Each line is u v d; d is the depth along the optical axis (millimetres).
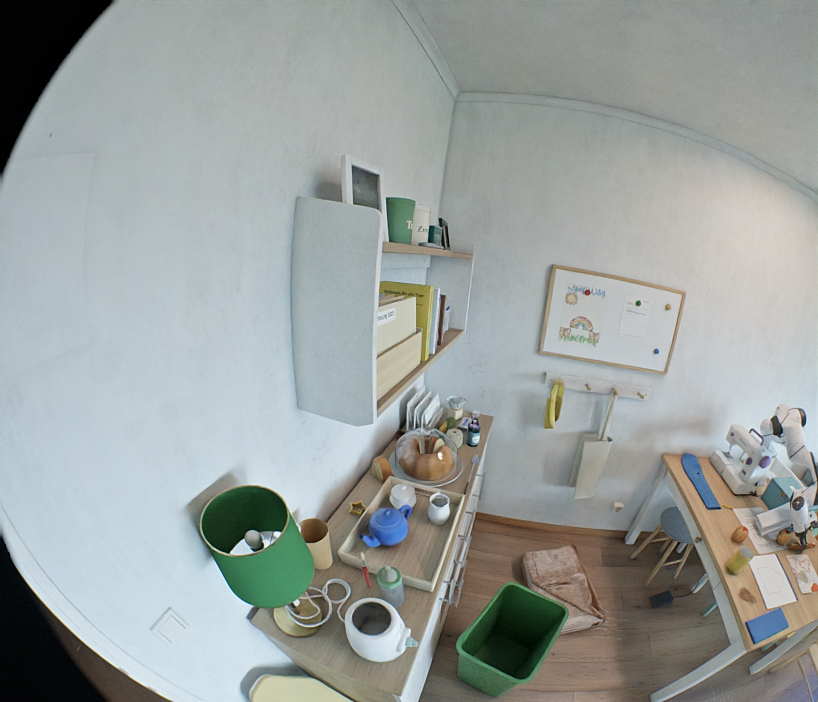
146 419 281
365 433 1106
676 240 1304
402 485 939
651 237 1328
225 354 451
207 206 338
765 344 1326
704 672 515
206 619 307
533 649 1006
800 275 1156
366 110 669
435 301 1060
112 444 210
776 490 1029
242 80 281
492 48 829
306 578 412
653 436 1608
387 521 766
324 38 392
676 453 1610
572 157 1289
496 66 965
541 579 1358
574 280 1452
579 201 1349
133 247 224
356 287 578
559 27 635
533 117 1257
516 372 1648
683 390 1504
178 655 182
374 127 739
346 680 439
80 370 159
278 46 302
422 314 991
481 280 1545
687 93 790
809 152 658
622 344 1492
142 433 271
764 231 1158
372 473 1092
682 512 1263
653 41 561
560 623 849
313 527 685
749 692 425
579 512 1840
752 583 655
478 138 1337
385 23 543
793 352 1286
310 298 604
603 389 1569
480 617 871
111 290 202
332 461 885
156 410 302
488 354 1647
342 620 503
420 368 966
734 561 746
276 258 542
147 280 263
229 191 373
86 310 163
